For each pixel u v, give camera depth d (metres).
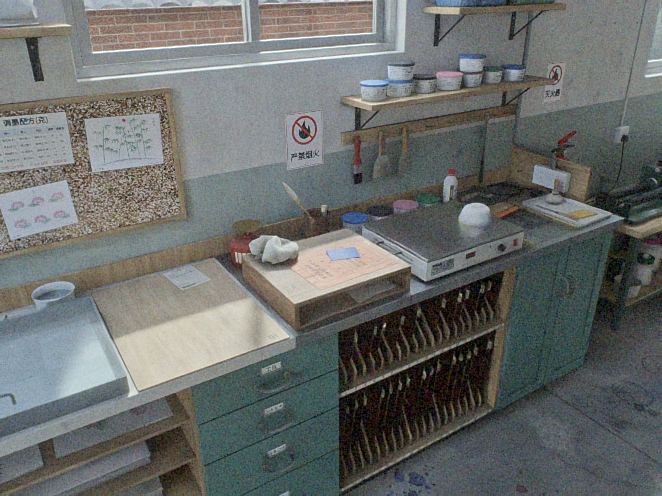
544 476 2.153
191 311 1.669
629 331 3.034
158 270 1.918
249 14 1.857
